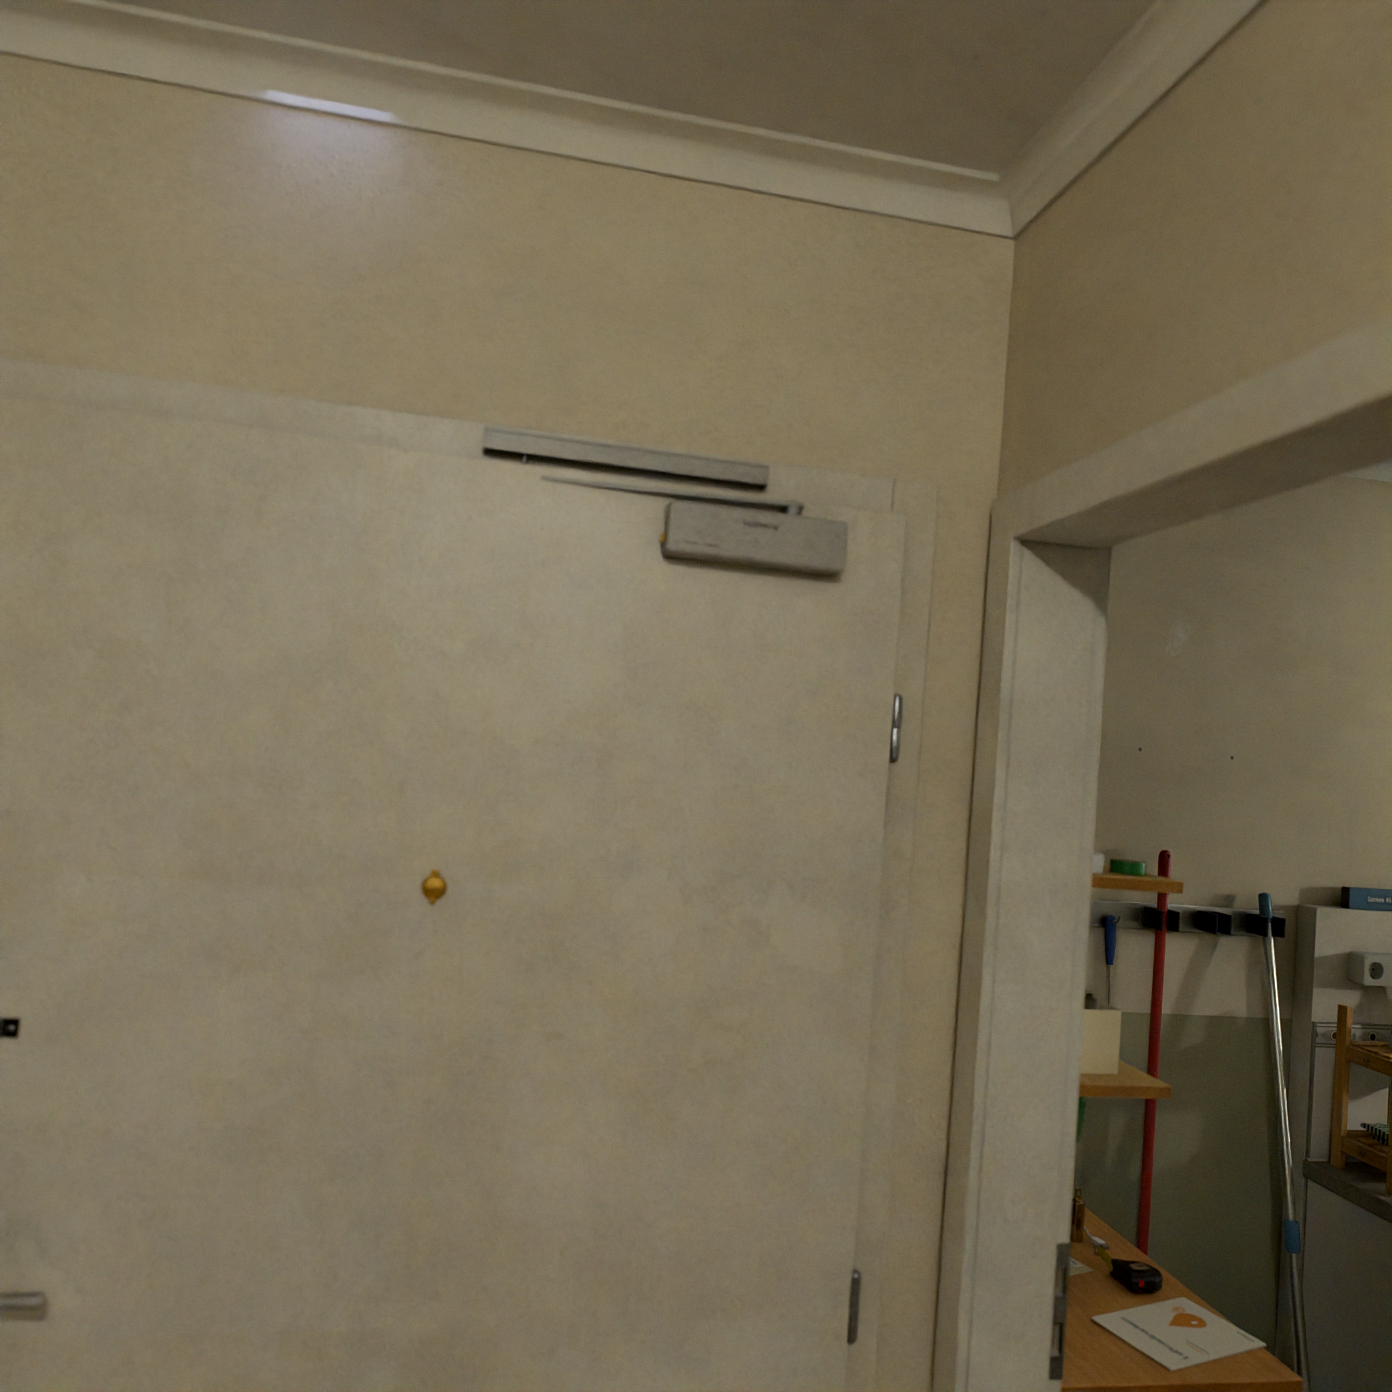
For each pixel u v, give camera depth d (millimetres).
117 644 1232
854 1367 1386
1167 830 2503
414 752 1290
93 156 1286
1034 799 1391
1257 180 1010
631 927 1330
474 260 1367
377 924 1274
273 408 1298
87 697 1224
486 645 1311
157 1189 1217
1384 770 2620
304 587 1274
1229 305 1033
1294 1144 2499
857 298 1462
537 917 1309
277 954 1252
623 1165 1317
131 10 1249
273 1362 1233
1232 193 1045
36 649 1216
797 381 1442
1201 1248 2477
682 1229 1327
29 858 1206
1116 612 2501
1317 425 891
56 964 1207
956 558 1475
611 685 1338
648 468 1354
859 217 1468
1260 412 952
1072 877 1397
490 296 1369
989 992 1369
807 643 1388
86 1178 1204
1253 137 1021
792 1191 1355
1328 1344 2352
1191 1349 1608
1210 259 1069
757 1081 1352
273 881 1254
